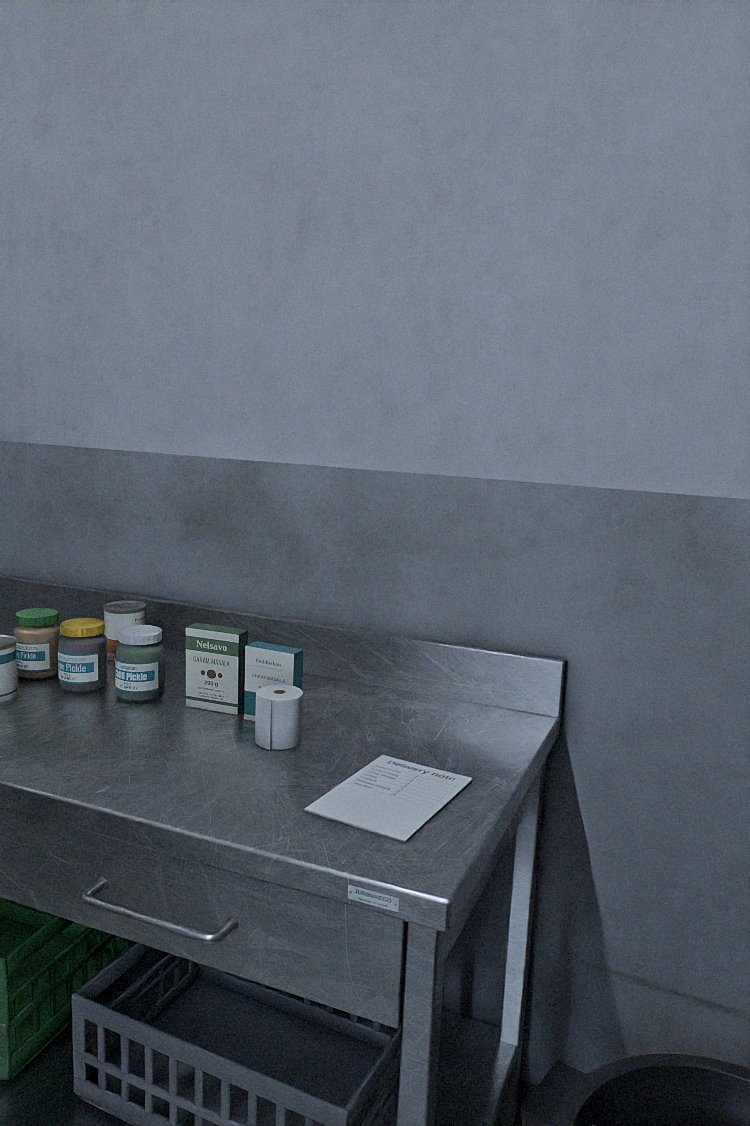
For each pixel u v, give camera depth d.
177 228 1.684
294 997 1.708
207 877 1.092
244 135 1.601
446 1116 1.440
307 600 1.700
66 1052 1.543
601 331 1.414
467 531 1.553
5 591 1.961
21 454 1.920
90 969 1.739
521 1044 1.628
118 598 1.841
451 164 1.465
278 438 1.671
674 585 1.431
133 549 1.842
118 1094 1.397
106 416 1.817
